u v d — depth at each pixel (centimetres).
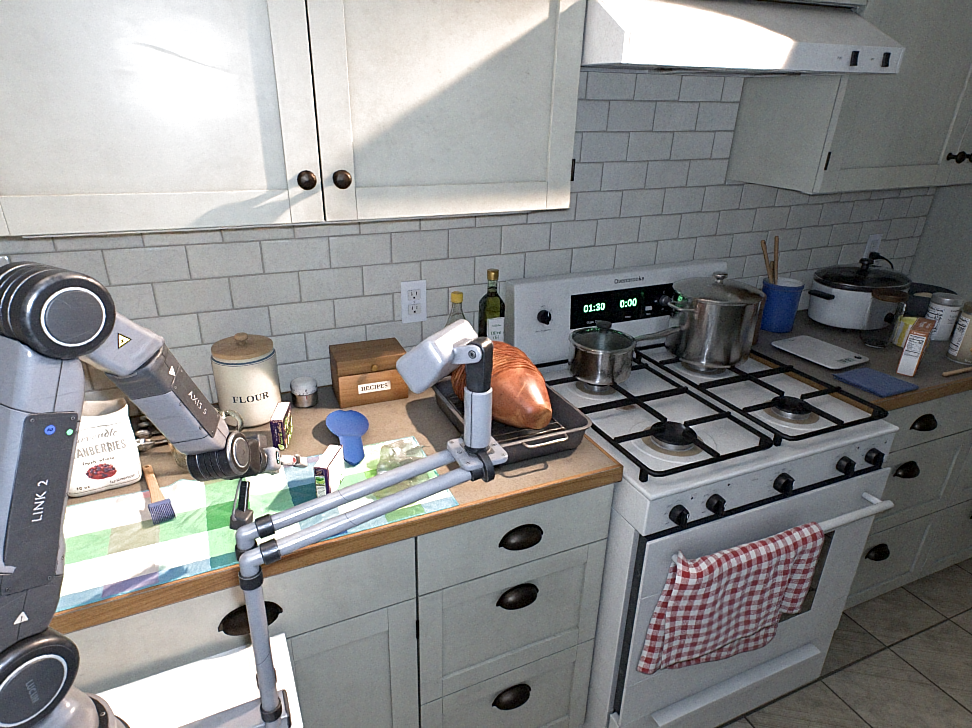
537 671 146.4
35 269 55.9
